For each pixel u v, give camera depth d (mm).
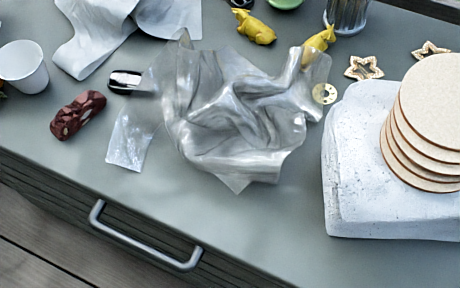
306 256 544
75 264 1110
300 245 550
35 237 1146
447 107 411
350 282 528
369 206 430
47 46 712
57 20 736
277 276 537
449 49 675
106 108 654
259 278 573
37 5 753
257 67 676
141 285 1080
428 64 431
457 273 527
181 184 594
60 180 629
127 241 581
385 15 711
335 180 479
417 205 426
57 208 973
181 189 591
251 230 562
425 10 857
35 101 665
